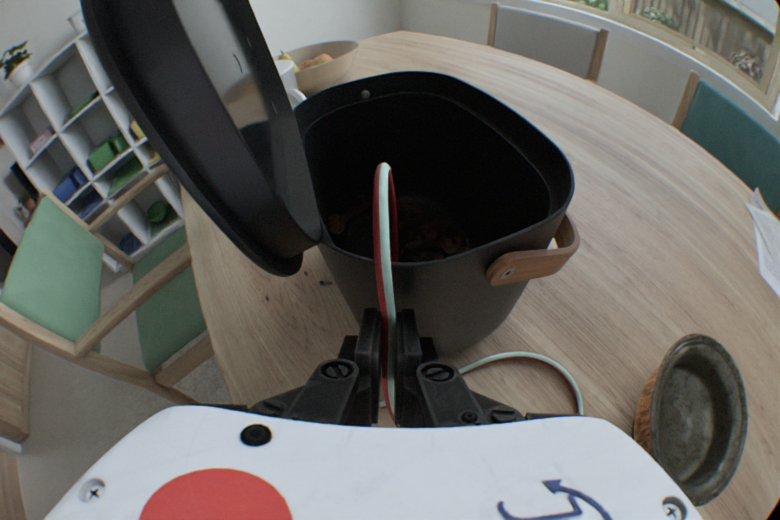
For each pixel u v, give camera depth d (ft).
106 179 3.741
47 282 1.150
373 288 0.386
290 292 0.899
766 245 0.611
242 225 0.207
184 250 1.558
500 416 0.191
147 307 2.186
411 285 0.358
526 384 0.632
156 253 2.631
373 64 2.248
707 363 0.384
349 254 0.344
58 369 3.301
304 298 0.879
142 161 3.721
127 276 4.614
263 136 0.378
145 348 1.928
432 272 0.335
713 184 0.938
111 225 4.676
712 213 0.824
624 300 0.705
